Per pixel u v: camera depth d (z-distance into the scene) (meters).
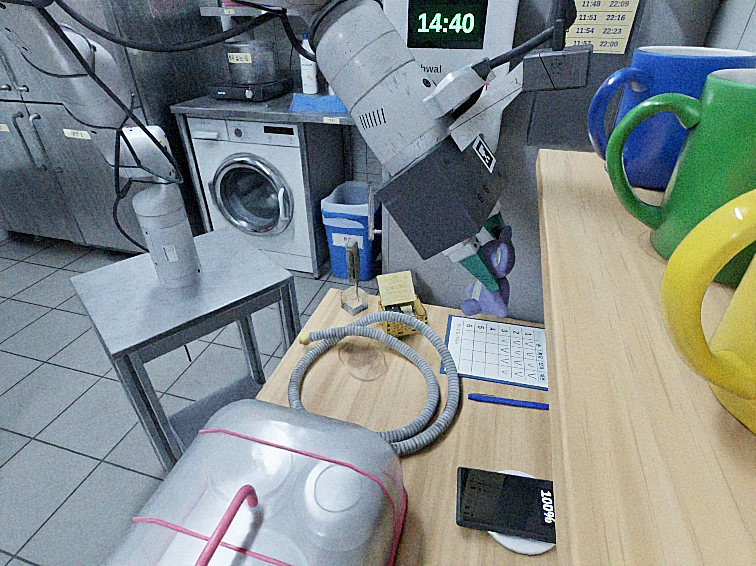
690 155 0.218
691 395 0.161
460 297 0.879
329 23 0.362
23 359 1.775
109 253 2.525
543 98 0.577
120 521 1.218
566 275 0.232
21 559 1.134
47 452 1.406
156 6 1.844
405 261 0.870
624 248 0.257
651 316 0.202
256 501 0.389
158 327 0.812
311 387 0.675
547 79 0.286
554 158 0.405
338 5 0.355
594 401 0.159
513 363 0.713
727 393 0.151
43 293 2.179
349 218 2.049
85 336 1.897
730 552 0.115
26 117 2.004
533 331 0.782
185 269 0.914
